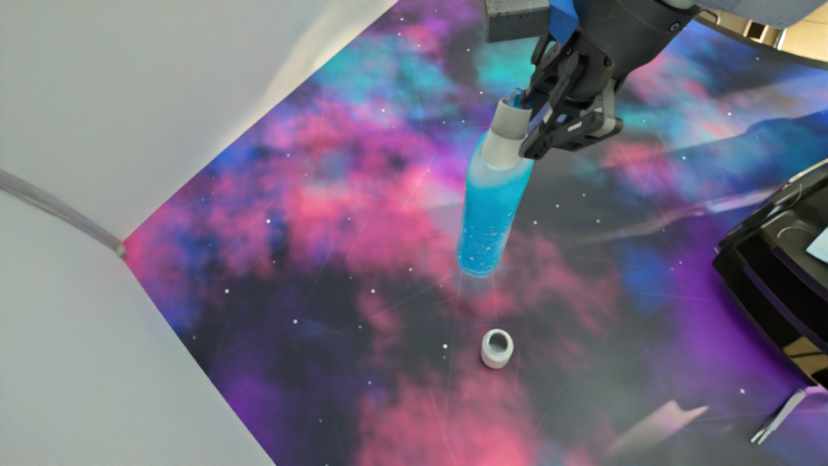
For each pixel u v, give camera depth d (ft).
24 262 1.736
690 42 3.290
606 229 2.684
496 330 2.251
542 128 1.192
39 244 1.964
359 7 3.475
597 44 0.951
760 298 2.332
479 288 2.592
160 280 2.805
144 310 2.484
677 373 2.288
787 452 2.095
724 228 2.615
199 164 3.129
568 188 2.831
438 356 2.443
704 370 2.279
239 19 2.735
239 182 3.086
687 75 3.151
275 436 2.336
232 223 2.944
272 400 2.420
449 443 2.249
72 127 2.297
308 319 2.605
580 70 1.054
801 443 2.109
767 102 2.988
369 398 2.380
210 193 3.067
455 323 2.515
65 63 2.118
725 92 3.057
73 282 1.935
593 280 2.553
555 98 1.125
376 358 2.469
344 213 2.901
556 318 2.477
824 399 2.182
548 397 2.302
